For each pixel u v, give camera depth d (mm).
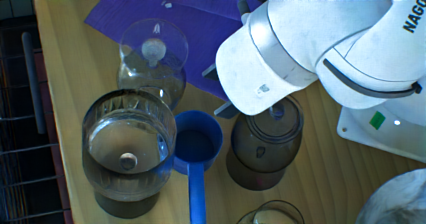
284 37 701
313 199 943
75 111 954
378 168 965
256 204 933
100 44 990
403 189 908
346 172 959
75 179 923
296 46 699
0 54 1645
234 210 928
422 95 897
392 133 942
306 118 981
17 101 1651
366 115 951
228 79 749
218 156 951
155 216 916
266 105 749
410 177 900
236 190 937
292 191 944
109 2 1007
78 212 909
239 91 744
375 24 640
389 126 933
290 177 950
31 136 1626
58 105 955
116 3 1008
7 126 1431
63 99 959
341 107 991
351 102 685
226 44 763
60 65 975
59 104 956
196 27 1008
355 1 668
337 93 683
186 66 986
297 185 947
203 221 874
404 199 925
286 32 699
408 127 918
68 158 932
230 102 763
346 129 976
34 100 960
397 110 911
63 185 1580
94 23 995
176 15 1011
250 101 744
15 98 1652
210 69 786
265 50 712
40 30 990
